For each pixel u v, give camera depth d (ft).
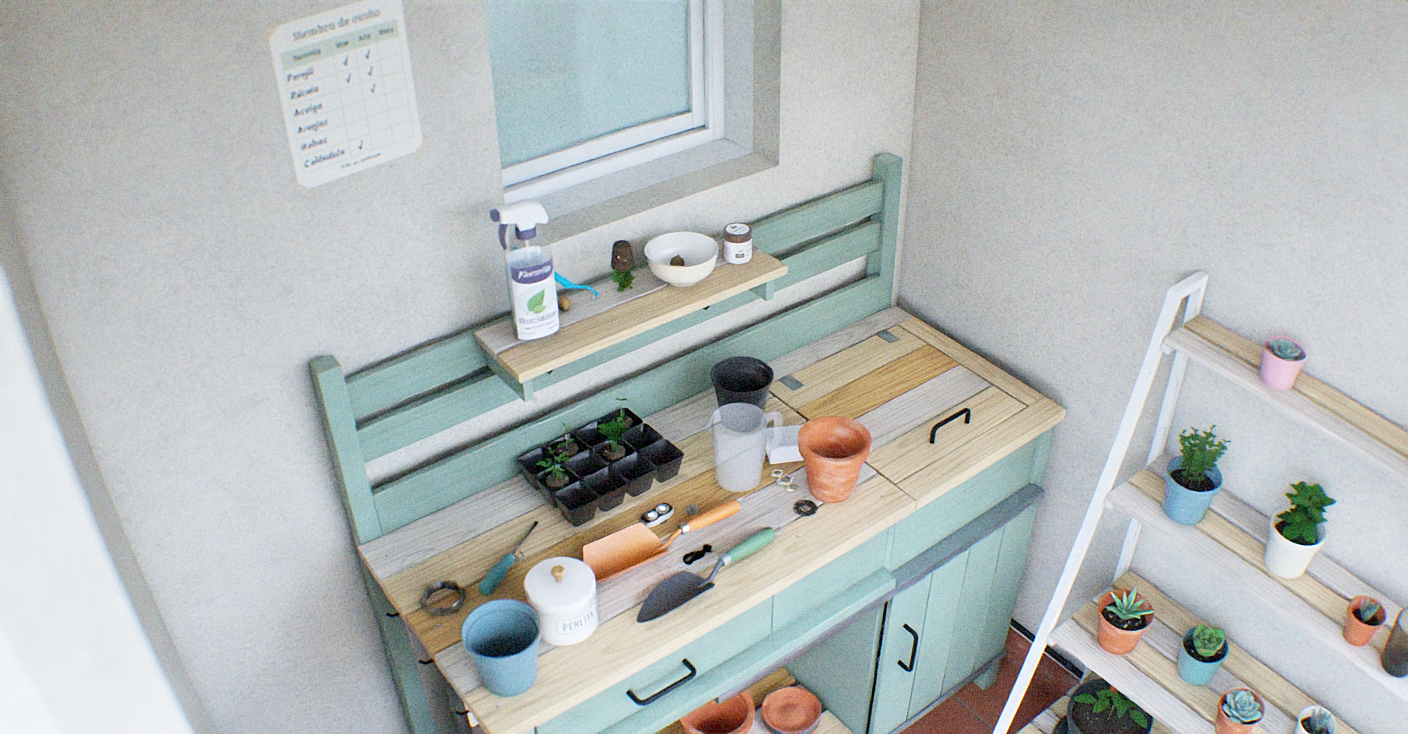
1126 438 6.473
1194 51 5.811
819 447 6.683
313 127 5.254
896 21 7.361
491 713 5.354
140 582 4.151
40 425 1.798
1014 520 7.482
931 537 7.063
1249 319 6.141
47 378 2.366
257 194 5.230
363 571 6.596
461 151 5.842
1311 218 5.557
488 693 5.458
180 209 5.006
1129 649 6.885
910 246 8.415
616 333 6.188
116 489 5.410
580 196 6.984
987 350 8.121
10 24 4.078
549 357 6.006
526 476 6.717
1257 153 5.711
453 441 6.700
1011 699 7.416
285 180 5.292
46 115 4.376
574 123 7.008
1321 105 5.256
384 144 5.540
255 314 5.513
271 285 5.499
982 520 7.298
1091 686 7.497
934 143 7.815
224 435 5.700
